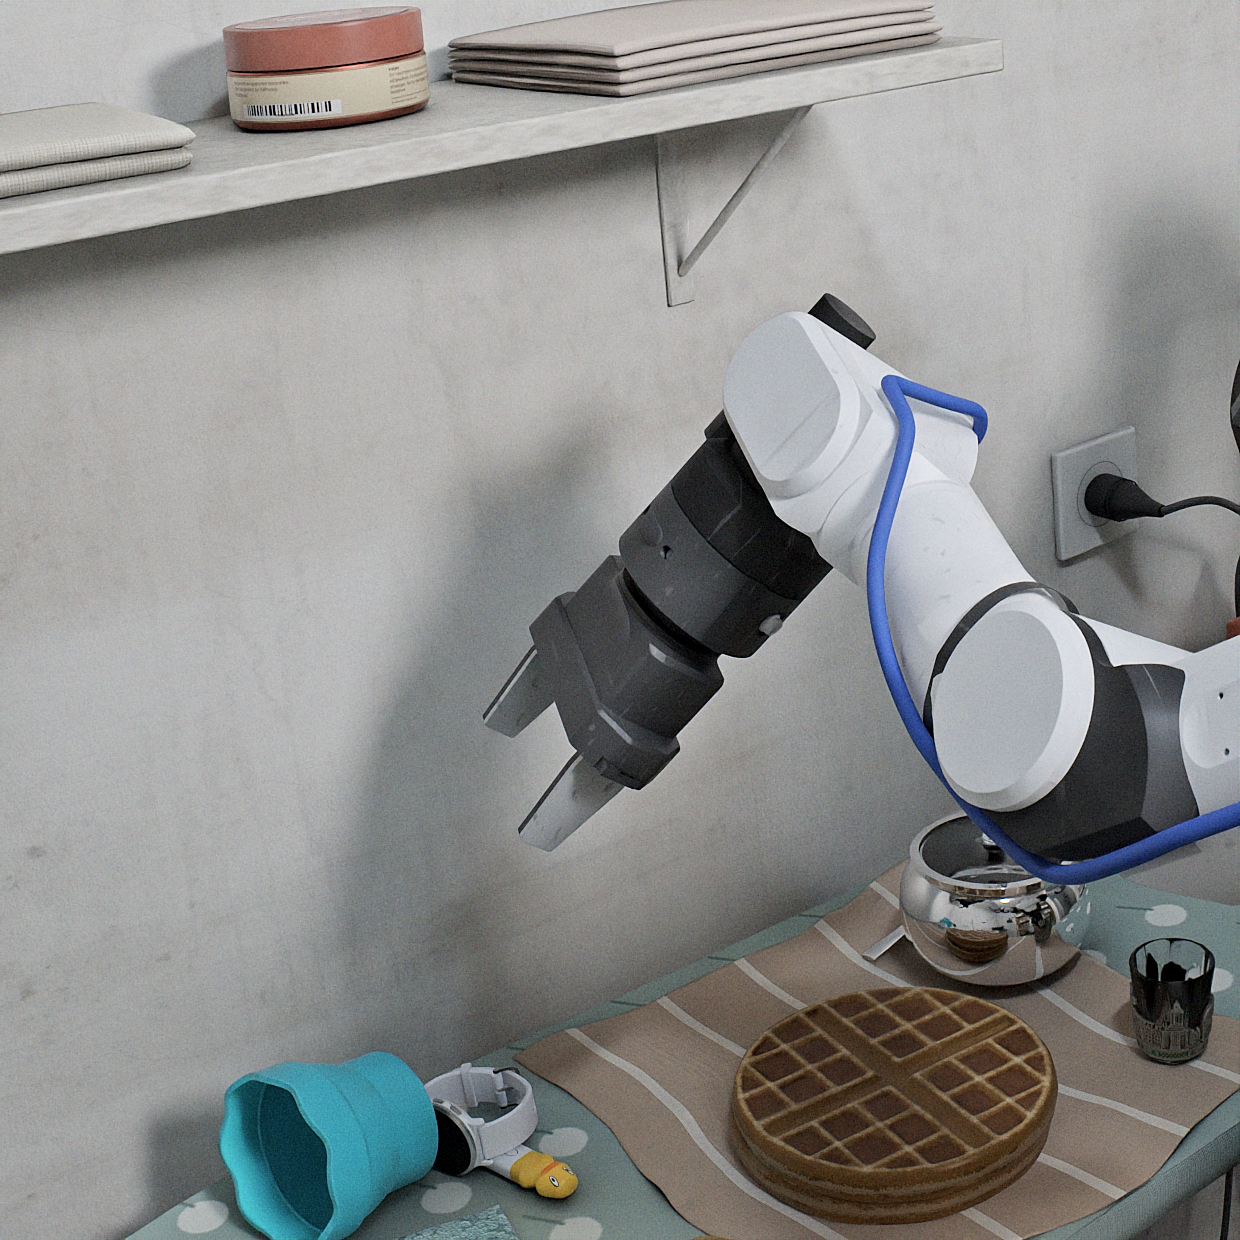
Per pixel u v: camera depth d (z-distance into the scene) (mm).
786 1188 982
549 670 980
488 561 1172
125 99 1012
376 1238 975
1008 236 1413
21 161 815
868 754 1374
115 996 1041
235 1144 996
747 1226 968
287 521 1089
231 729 1076
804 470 873
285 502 1087
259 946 1095
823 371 900
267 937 1097
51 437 1001
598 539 1219
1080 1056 1100
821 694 1342
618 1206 994
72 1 990
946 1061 1045
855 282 1330
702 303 1254
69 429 1006
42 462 999
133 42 1012
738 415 927
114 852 1036
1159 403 1530
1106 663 700
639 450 1233
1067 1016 1141
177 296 1039
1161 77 1499
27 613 998
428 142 904
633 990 1203
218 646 1068
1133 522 1509
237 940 1086
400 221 1118
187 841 1063
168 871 1057
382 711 1135
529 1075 1117
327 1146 940
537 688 1026
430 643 1151
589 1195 1005
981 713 717
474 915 1184
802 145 1292
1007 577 813
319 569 1103
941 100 1363
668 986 1206
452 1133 1016
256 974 1094
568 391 1197
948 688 736
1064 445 1468
